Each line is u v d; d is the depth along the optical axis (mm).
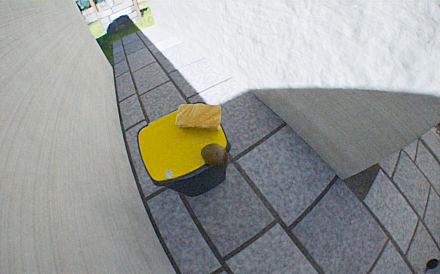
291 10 553
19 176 182
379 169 779
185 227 739
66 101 519
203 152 432
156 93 1387
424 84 228
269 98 1117
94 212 400
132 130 1152
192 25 1512
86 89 789
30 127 268
